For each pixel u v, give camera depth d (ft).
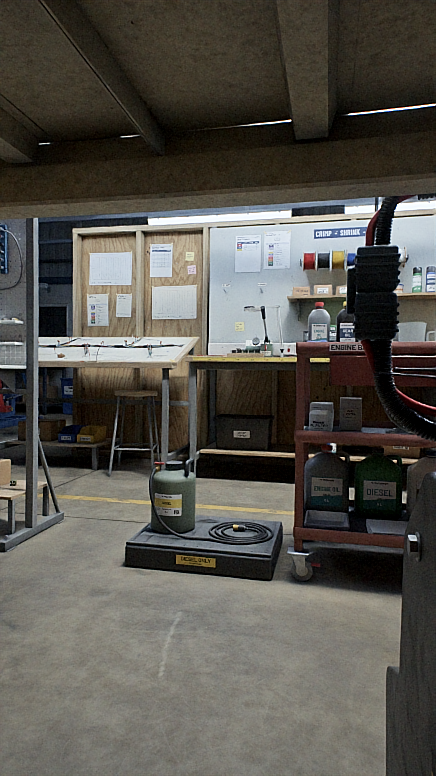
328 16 0.922
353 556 7.191
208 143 1.479
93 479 12.007
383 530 6.253
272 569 6.325
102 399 14.532
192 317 14.827
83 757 3.459
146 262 15.112
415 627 1.124
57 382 31.402
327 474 7.243
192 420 11.620
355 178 1.353
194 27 1.055
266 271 13.340
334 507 7.236
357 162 1.351
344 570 6.679
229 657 4.627
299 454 6.262
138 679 4.294
